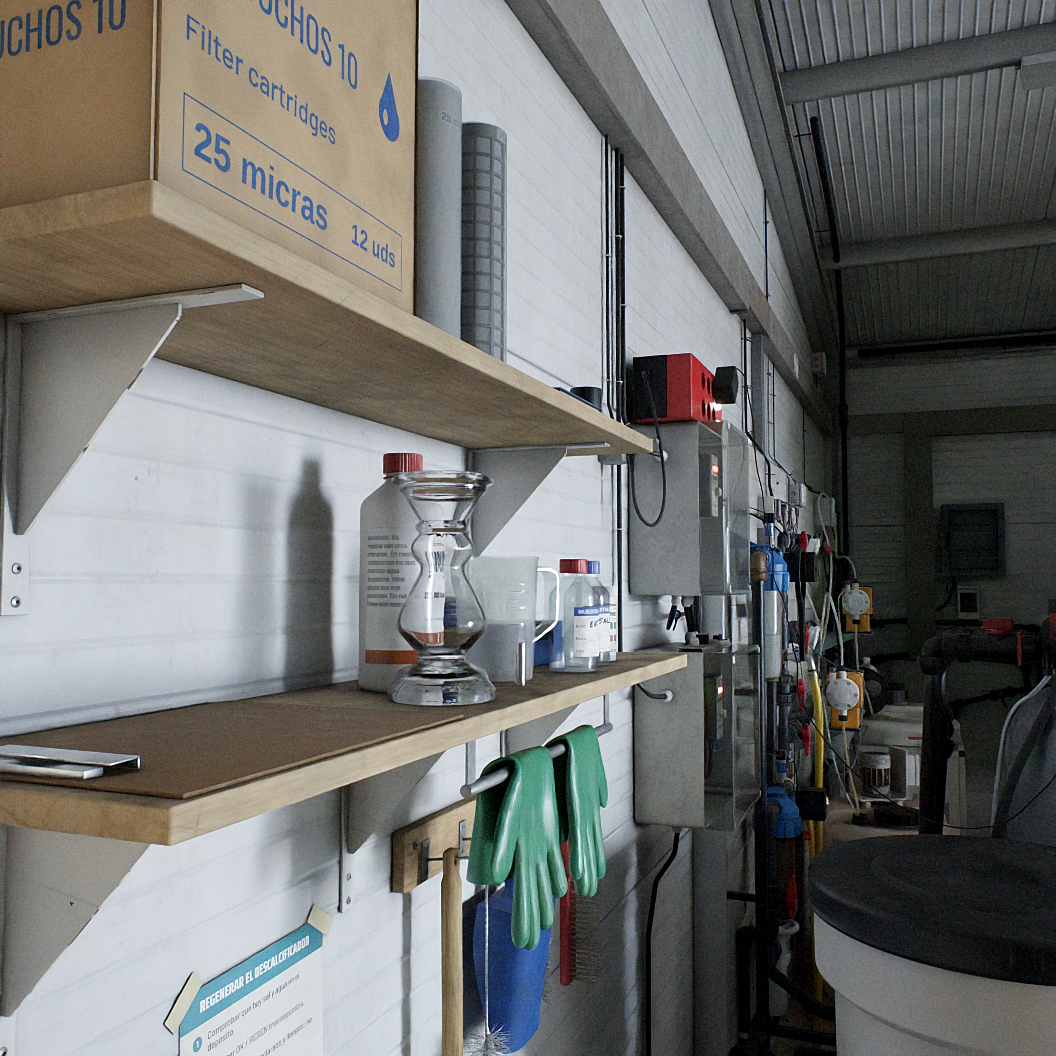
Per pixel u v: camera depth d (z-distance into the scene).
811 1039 2.811
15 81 0.557
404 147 0.771
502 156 0.992
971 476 5.972
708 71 3.011
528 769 0.958
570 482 1.764
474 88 1.414
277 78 0.616
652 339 2.321
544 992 1.440
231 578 0.900
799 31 3.478
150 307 0.645
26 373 0.684
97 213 0.508
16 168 0.556
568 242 1.779
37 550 0.703
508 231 1.520
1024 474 5.864
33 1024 0.692
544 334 1.657
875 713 4.560
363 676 0.967
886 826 3.665
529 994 1.318
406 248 0.772
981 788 5.866
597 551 1.902
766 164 3.868
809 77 3.652
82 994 0.733
